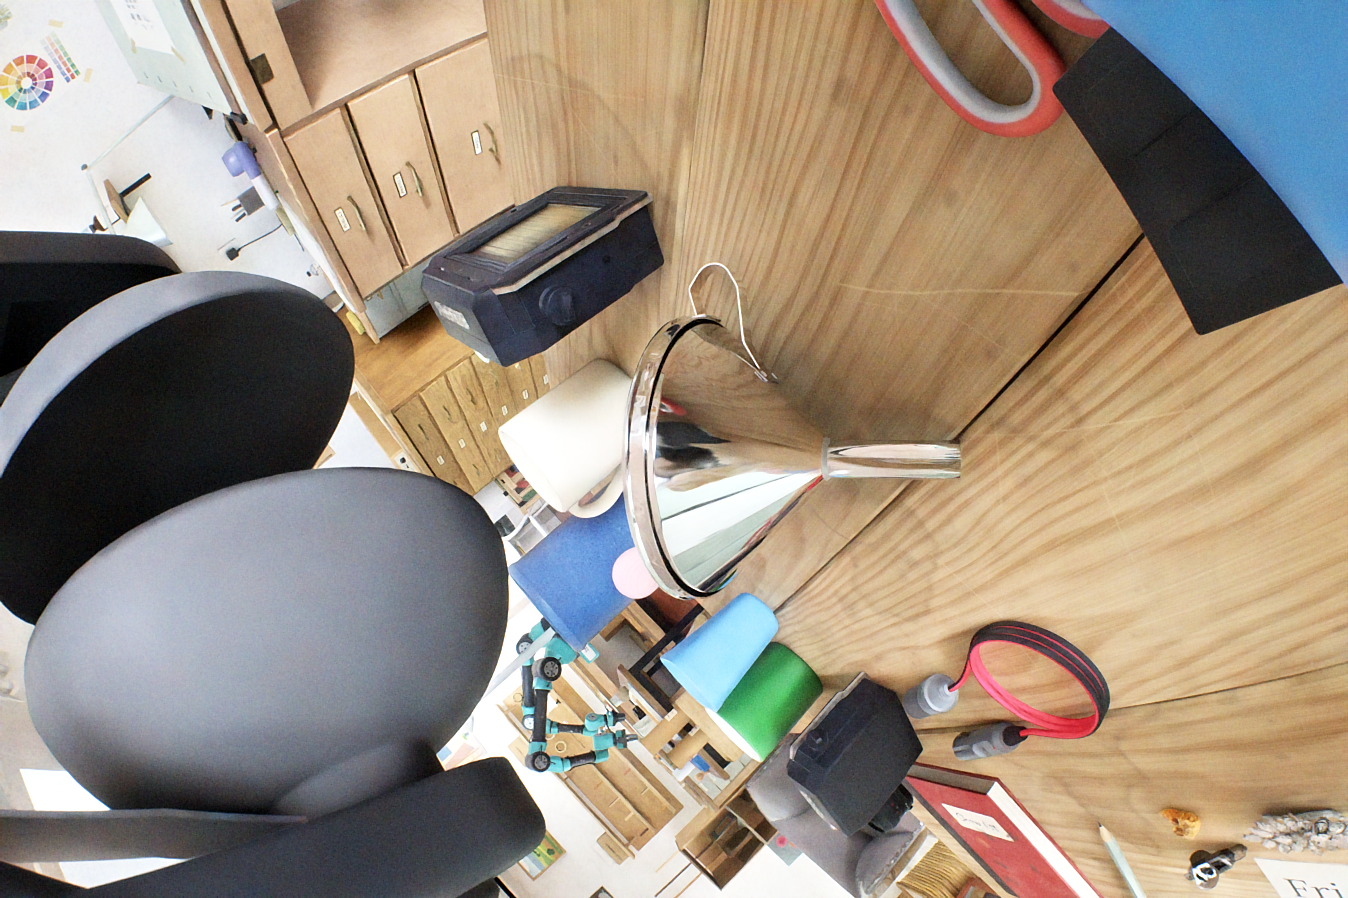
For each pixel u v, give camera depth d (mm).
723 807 4533
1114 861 309
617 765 5211
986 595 273
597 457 422
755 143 205
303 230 1362
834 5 143
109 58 1038
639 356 402
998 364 188
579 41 230
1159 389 143
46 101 967
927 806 505
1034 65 107
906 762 445
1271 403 116
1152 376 143
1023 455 203
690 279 298
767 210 225
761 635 521
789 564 437
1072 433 179
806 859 4949
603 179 293
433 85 1218
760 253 245
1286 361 107
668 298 326
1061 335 162
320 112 1070
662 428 221
